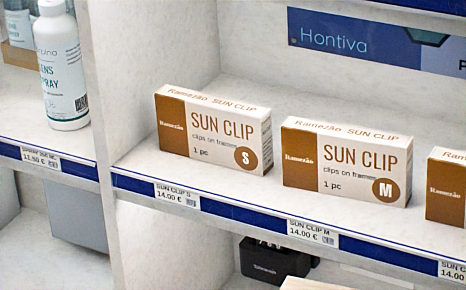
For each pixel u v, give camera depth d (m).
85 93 1.324
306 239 1.157
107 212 1.295
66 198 1.601
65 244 1.683
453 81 1.270
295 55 1.365
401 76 1.302
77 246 1.677
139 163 1.259
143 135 1.306
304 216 1.151
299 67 1.370
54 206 1.623
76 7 1.165
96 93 1.211
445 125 1.291
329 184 1.174
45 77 1.298
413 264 1.102
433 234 1.111
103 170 1.265
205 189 1.205
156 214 1.371
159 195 1.237
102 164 1.261
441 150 1.104
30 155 1.316
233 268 1.594
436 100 1.294
